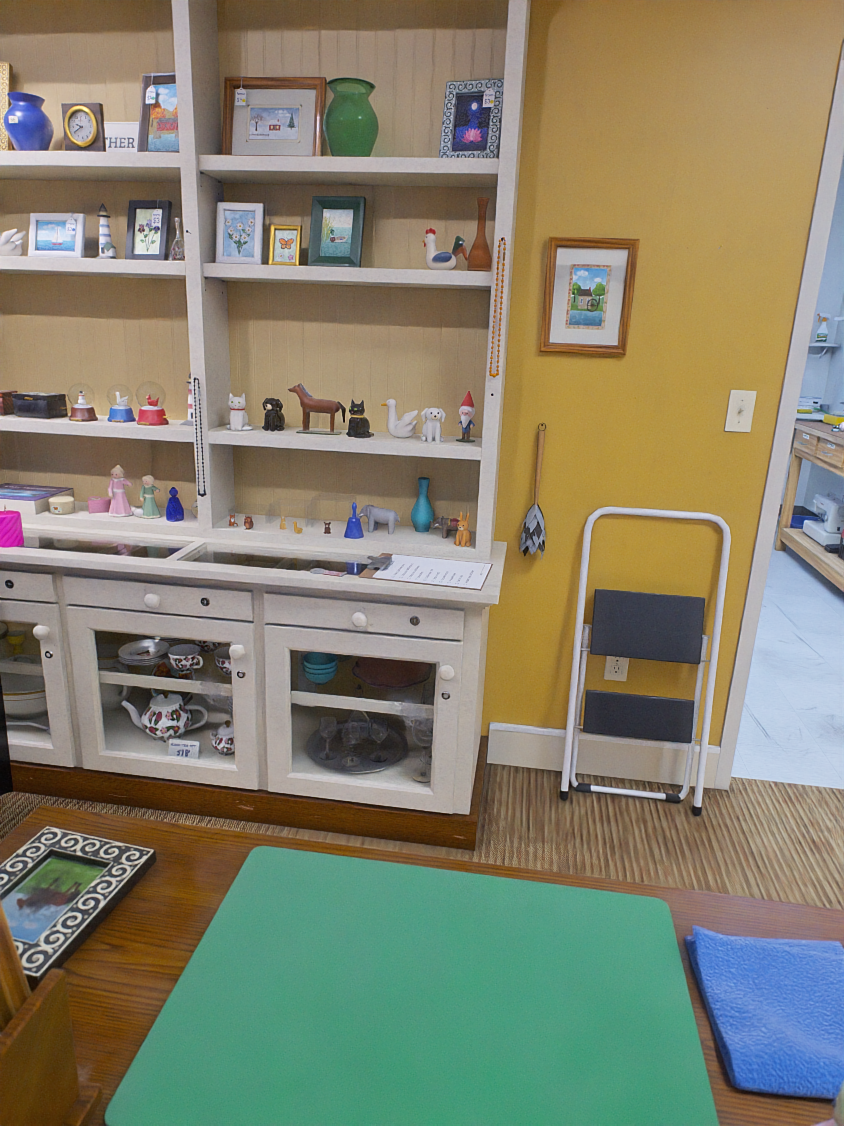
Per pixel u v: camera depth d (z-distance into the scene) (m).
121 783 2.185
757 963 0.661
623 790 2.347
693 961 0.672
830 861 2.094
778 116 1.881
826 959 0.667
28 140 2.001
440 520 2.177
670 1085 0.558
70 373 2.331
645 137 1.936
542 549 2.226
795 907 0.745
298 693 2.075
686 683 2.340
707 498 2.171
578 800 2.323
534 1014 0.612
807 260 1.952
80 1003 0.609
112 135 2.090
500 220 1.844
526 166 1.995
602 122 1.941
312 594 1.956
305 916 0.704
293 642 1.982
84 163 1.950
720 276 2.002
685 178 1.949
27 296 2.281
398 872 0.767
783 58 1.846
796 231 1.947
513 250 2.035
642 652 2.232
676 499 2.185
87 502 2.443
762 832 2.206
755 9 1.826
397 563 2.024
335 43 1.967
